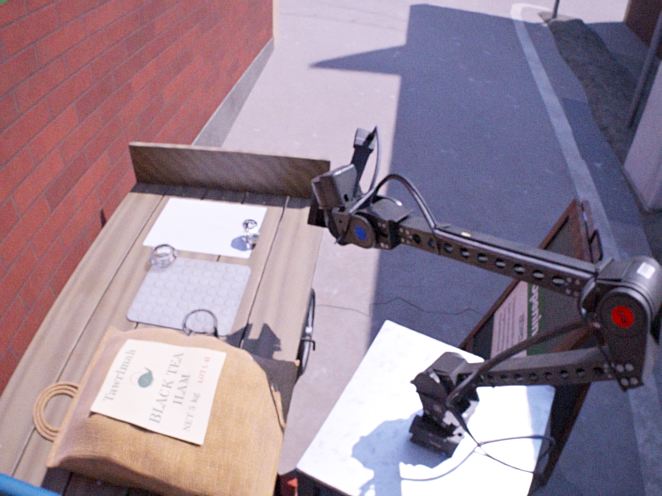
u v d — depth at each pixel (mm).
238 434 688
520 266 588
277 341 1028
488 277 2006
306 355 1660
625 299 430
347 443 848
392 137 2735
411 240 684
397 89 3151
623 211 2369
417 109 2975
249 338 1030
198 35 2031
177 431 671
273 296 1125
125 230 1281
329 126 2794
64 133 1182
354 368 1662
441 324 1824
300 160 1333
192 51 2000
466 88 3224
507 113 3015
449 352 795
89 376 775
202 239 1265
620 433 1437
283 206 1387
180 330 1035
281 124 2797
